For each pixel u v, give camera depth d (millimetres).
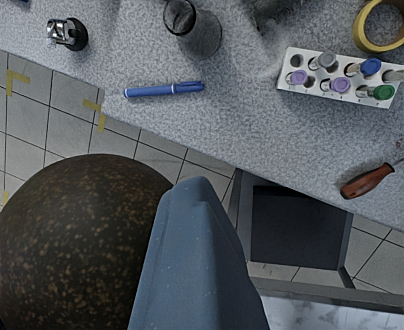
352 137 344
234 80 352
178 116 385
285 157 372
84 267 57
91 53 502
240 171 1034
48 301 57
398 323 380
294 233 1041
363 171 356
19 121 1522
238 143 380
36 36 514
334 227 997
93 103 1382
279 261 1100
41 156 1574
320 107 340
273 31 323
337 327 405
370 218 378
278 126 360
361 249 1342
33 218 63
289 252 1075
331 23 307
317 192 380
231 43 337
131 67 375
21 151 1593
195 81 349
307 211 998
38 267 57
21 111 1496
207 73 356
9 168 1660
